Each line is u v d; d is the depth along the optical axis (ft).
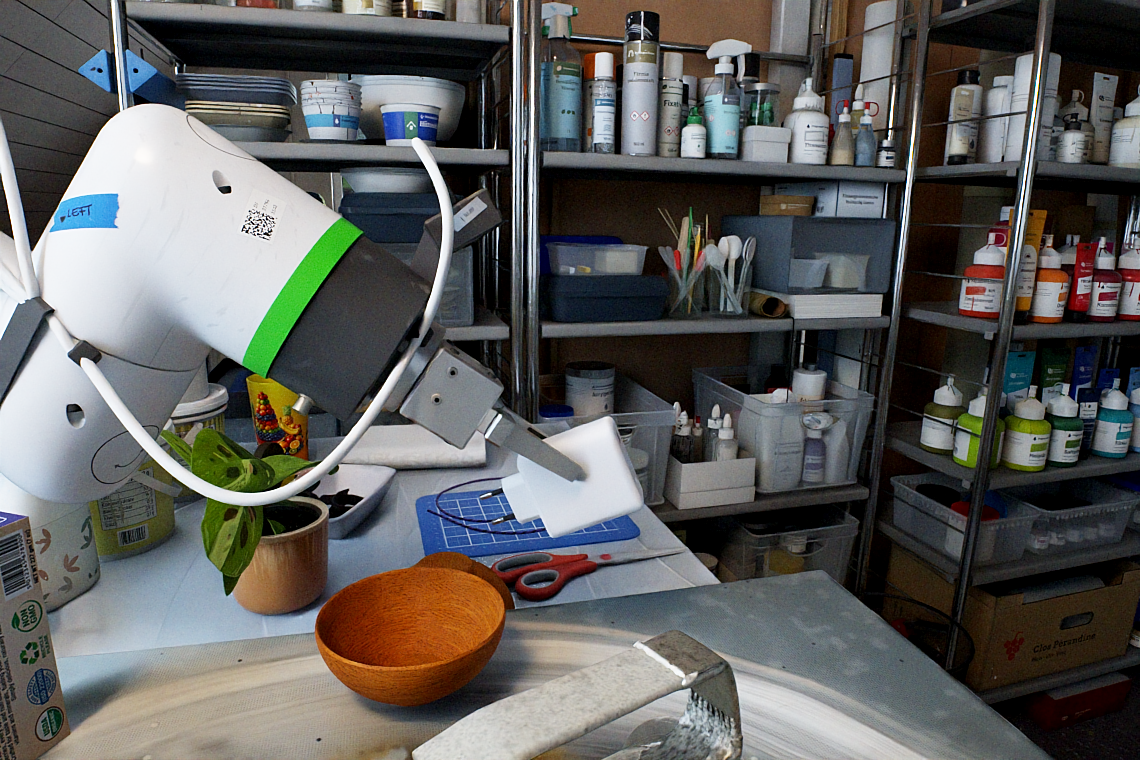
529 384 4.286
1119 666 5.303
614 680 0.770
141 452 1.349
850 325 4.837
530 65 3.867
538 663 1.599
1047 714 5.166
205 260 1.150
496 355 5.429
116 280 1.138
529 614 1.800
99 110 9.519
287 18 3.489
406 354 1.275
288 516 2.117
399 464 3.134
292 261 1.189
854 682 1.541
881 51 5.060
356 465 2.886
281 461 2.134
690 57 5.587
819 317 4.757
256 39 3.980
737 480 4.892
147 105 1.189
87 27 7.550
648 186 5.735
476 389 1.336
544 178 5.488
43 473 1.216
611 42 5.137
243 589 1.959
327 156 3.692
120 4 3.271
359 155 3.733
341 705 1.440
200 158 1.166
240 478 1.837
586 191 5.603
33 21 6.604
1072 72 6.655
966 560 4.539
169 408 1.342
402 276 1.305
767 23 5.697
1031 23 4.512
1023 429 4.524
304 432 3.207
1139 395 4.957
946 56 6.226
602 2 5.303
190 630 1.930
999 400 4.284
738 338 6.282
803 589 1.939
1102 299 4.453
